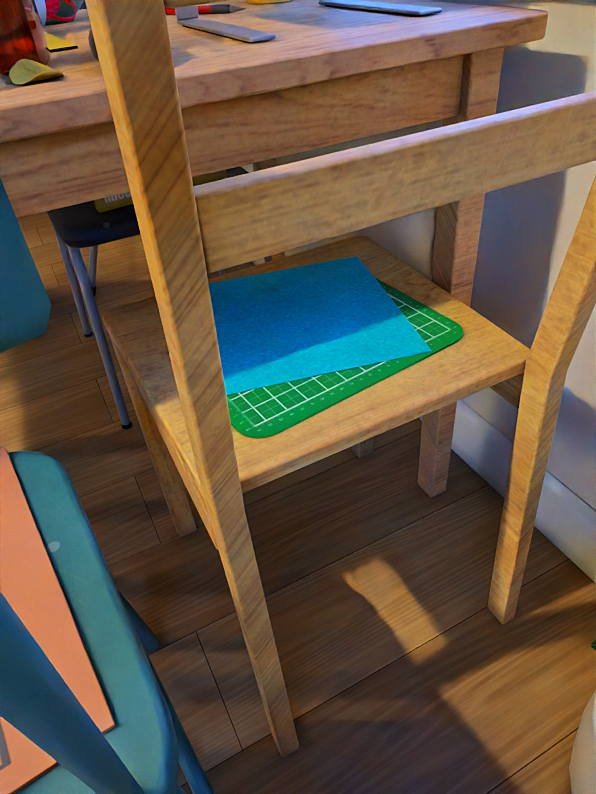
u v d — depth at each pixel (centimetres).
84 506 110.3
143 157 25.8
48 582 43.8
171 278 30.4
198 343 34.1
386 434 119.8
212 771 73.8
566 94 67.1
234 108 53.1
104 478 115.7
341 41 52.7
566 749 72.9
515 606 84.9
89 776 20.2
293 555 98.3
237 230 31.2
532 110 36.7
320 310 72.0
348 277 78.1
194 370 35.3
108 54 22.9
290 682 81.8
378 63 52.3
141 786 33.2
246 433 55.5
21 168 47.7
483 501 104.4
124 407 124.4
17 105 41.5
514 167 38.0
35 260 199.7
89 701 36.7
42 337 159.6
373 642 85.5
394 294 74.0
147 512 108.0
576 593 89.2
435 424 94.7
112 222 102.2
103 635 40.6
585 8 61.6
